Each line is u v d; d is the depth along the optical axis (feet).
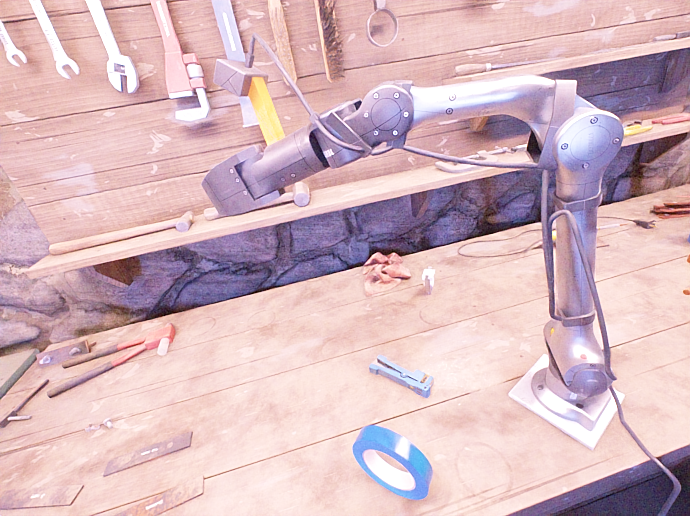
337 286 3.273
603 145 1.117
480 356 2.221
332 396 2.114
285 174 1.485
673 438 1.597
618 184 3.975
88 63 2.265
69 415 2.307
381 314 2.778
